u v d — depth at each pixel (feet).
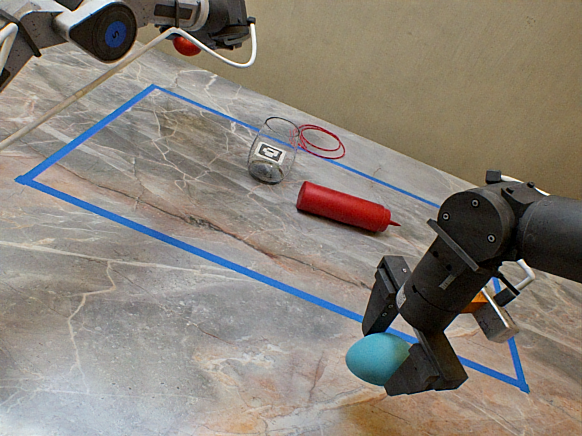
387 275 1.594
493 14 3.512
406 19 3.663
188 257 2.121
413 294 1.358
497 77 3.763
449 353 1.352
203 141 2.952
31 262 1.808
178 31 1.715
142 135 2.764
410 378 1.428
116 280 1.882
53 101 2.716
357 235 2.734
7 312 1.616
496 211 1.064
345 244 2.622
